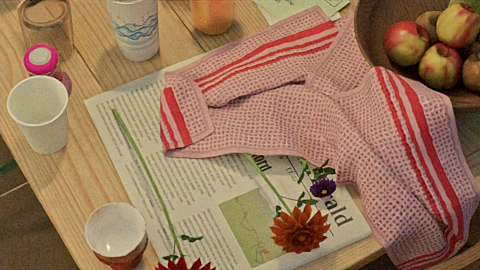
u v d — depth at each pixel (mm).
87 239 1611
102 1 1952
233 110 1793
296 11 1916
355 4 1929
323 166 1736
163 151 1764
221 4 1825
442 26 1768
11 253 2548
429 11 1837
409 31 1774
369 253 1676
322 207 1715
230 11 1860
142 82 1849
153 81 1849
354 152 1692
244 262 1670
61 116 1722
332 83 1806
